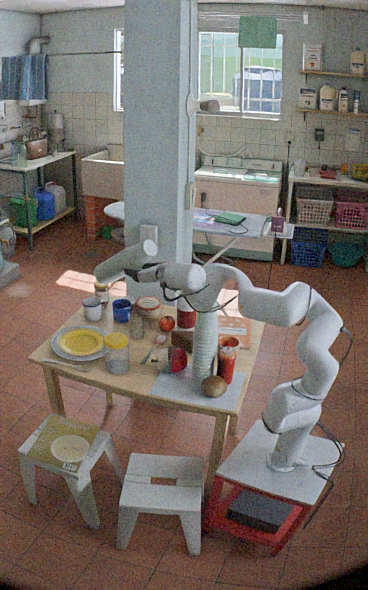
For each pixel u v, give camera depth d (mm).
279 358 2437
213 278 1141
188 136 1827
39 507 1252
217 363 1420
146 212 1837
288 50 3844
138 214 1853
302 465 1003
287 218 3707
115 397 2046
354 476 1362
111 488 1429
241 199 3804
